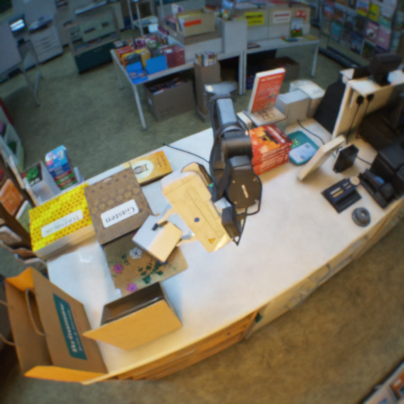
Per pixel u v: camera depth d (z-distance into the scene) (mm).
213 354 1592
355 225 935
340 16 3129
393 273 1772
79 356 568
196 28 2323
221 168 893
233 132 549
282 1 2643
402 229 1994
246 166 477
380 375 1313
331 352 1503
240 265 885
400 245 1906
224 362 1553
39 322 618
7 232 1286
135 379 1064
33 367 457
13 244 1457
